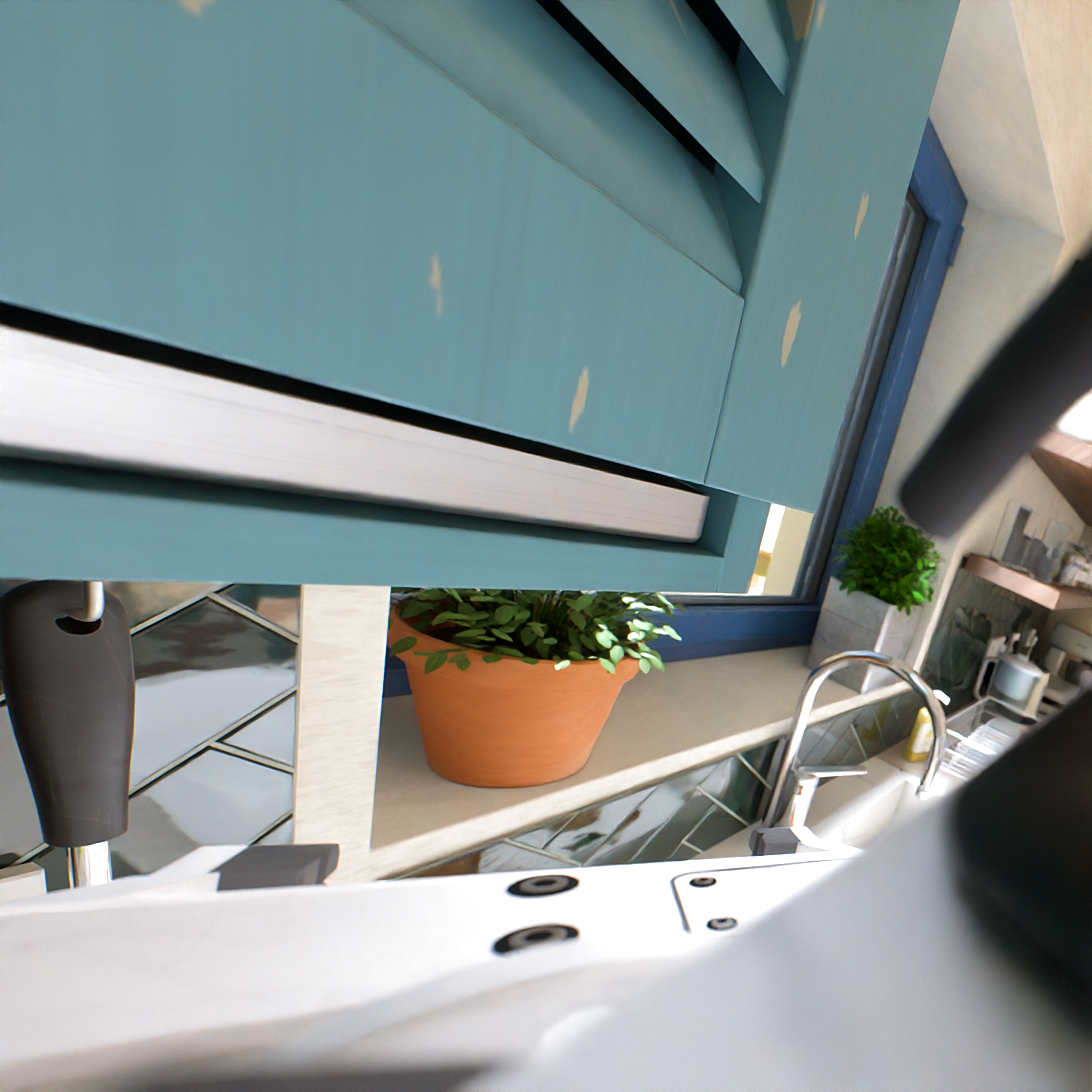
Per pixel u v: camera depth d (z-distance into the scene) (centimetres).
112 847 27.3
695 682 81.9
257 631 28.7
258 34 6.9
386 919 6.6
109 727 21.9
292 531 10.3
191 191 6.9
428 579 12.5
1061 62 76.2
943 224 97.4
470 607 42.5
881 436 107.6
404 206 8.5
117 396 8.3
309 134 7.5
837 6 13.5
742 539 20.9
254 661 29.1
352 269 8.3
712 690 81.8
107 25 6.1
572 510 15.1
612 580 16.7
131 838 27.8
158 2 6.2
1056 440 115.5
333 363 8.6
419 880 7.7
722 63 12.9
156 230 6.8
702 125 12.1
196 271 7.2
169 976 5.2
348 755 35.2
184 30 6.4
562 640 49.2
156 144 6.6
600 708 51.5
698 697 78.1
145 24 6.2
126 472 9.1
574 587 15.7
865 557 98.1
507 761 47.4
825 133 14.6
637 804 60.2
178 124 6.6
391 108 8.0
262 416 9.6
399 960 6.0
